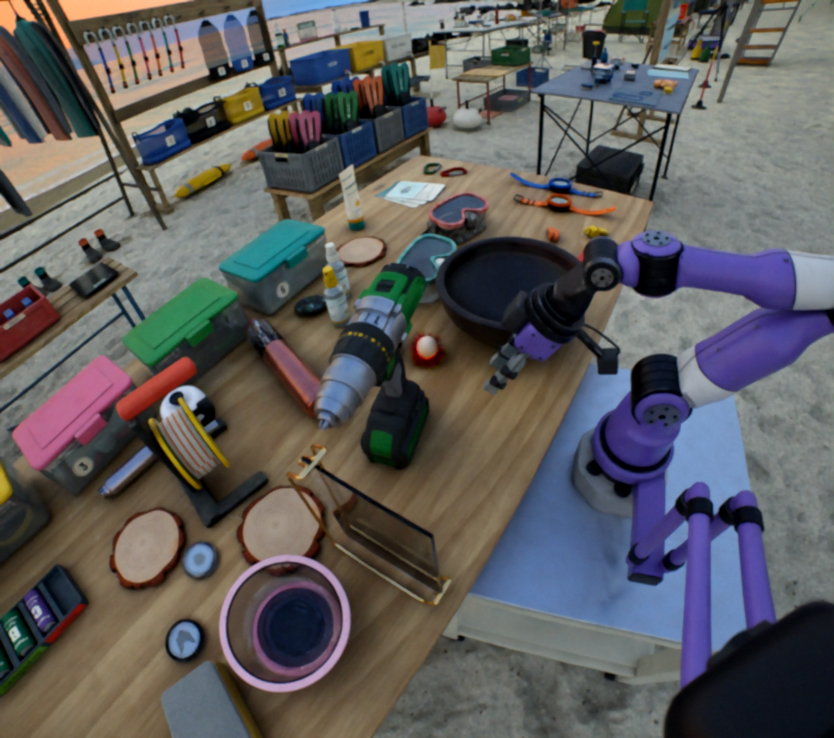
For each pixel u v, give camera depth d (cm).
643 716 79.6
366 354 38.9
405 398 53.4
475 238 91.3
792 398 132.5
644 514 48.4
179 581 46.1
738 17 1142.6
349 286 80.5
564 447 66.8
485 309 71.7
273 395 66.2
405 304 44.2
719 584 47.6
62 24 227.1
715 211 232.1
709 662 11.9
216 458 50.6
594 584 51.2
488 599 52.4
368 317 41.3
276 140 237.6
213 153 429.9
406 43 456.8
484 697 88.0
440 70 623.2
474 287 73.4
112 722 35.5
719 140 323.3
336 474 55.2
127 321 217.9
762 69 536.6
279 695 36.7
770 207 231.6
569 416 70.8
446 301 62.4
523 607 50.8
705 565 25.5
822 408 127.5
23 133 226.4
